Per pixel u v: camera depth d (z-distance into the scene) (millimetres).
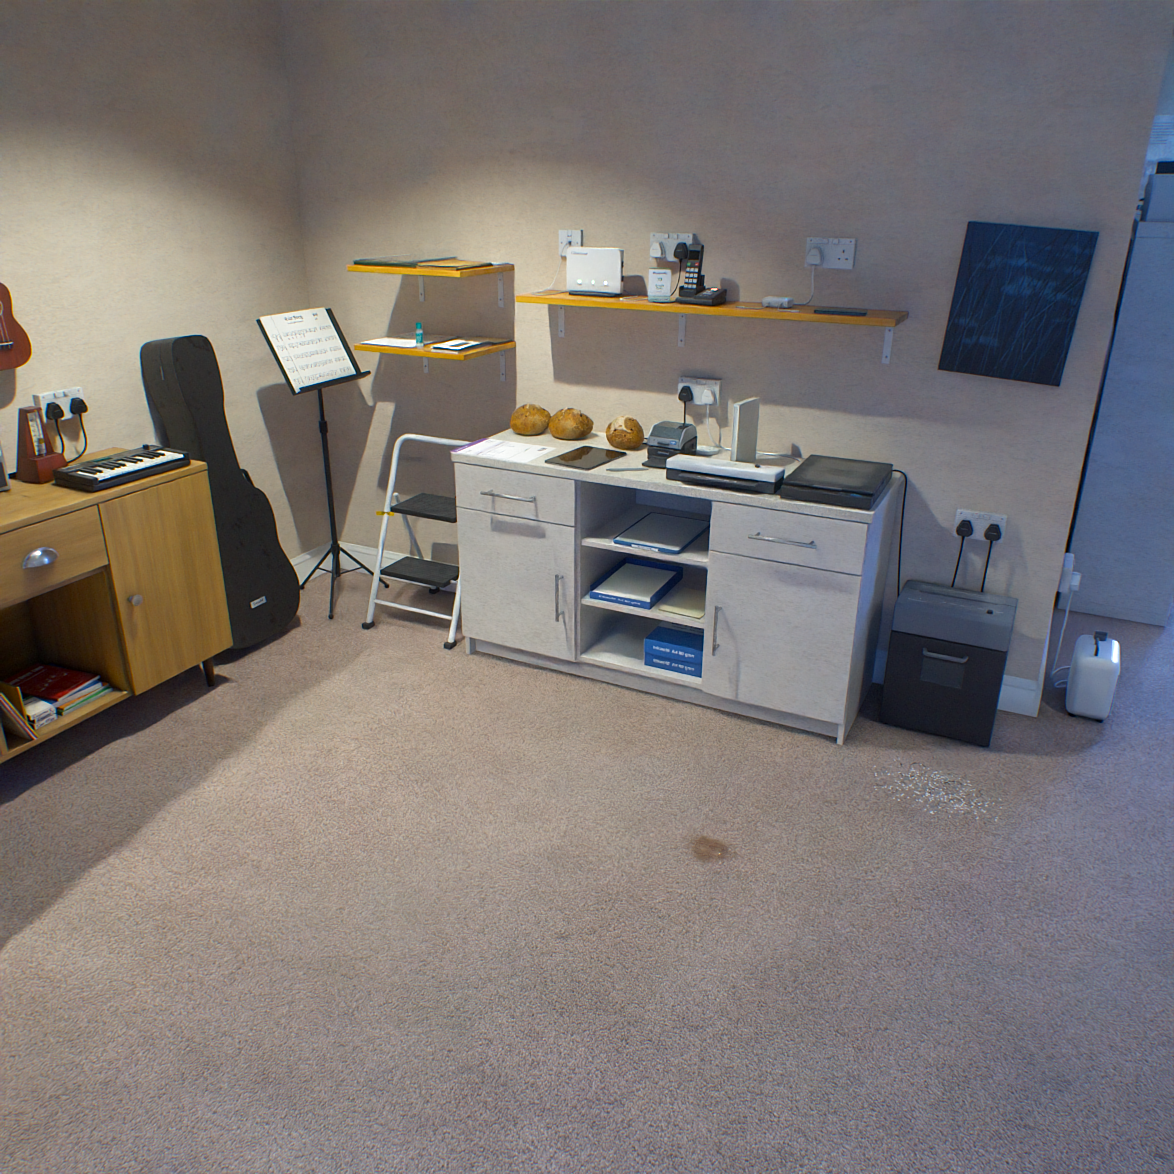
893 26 2694
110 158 3037
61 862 2447
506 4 3155
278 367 3834
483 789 2756
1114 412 3638
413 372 3813
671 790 2758
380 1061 1901
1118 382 3599
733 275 3125
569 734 3034
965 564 3109
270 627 3588
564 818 2633
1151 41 2455
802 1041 1953
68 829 2571
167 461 2961
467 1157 1715
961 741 3015
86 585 2851
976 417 2944
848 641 2841
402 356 3810
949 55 2659
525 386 3609
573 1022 1993
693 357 3279
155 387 3261
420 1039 1950
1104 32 2491
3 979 2088
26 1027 1970
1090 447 4063
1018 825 2620
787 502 2777
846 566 2766
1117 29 2477
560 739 3007
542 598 3286
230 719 3102
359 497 4159
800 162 2921
